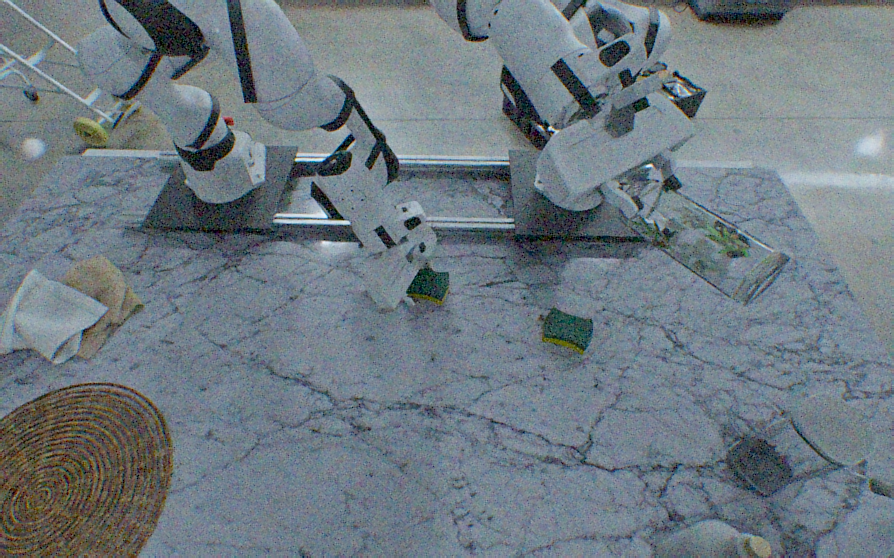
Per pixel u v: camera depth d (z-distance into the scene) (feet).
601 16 1.971
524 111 2.126
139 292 3.163
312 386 2.744
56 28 10.624
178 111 2.935
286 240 3.448
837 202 7.093
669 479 2.424
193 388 2.739
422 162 3.837
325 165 2.556
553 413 2.641
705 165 3.970
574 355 2.864
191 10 1.836
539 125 7.607
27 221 3.575
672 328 2.979
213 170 3.338
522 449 2.519
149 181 3.851
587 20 1.998
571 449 2.519
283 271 3.270
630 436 2.560
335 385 2.748
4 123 8.395
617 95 1.594
